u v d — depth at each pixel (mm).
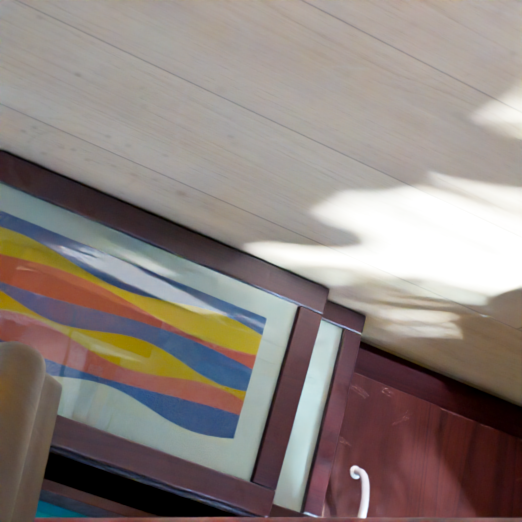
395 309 2279
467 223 1975
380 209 1986
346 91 1731
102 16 1683
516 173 1830
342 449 2294
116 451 2050
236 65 1724
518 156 1792
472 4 1532
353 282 2217
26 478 54
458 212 1952
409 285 2189
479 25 1563
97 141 1961
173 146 1934
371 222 2026
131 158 1987
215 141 1900
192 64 1740
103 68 1787
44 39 1752
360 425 2324
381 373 2424
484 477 2420
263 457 2156
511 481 2446
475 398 2510
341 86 1723
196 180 2010
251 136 1870
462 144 1791
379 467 2320
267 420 2173
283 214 2054
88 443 2033
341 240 2094
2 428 54
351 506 2273
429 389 2465
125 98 1843
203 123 1863
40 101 1891
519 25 1550
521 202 1895
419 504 2339
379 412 2350
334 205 2000
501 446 2456
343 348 2285
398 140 1811
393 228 2030
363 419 2330
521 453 2474
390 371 2435
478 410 2506
